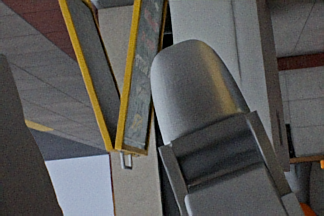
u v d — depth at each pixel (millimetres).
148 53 2345
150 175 3118
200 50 175
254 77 2756
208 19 2829
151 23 2339
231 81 169
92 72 2198
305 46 4608
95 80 2200
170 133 164
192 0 2857
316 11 3689
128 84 2074
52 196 175
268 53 3065
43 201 58
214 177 169
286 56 4900
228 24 2804
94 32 2501
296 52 4787
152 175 3117
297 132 4845
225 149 165
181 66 172
